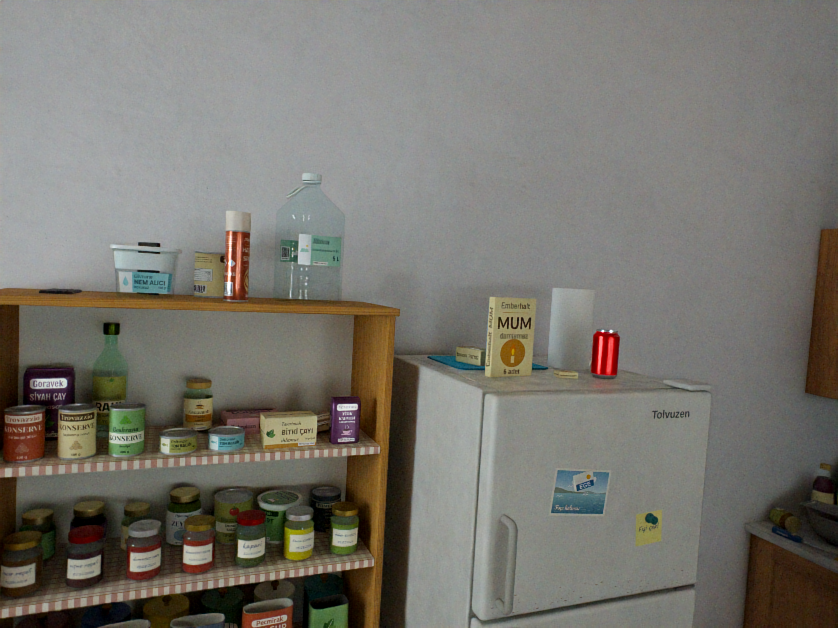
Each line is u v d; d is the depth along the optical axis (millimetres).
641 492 1406
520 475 1279
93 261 1593
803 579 2367
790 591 2409
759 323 2515
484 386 1343
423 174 1914
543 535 1313
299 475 1822
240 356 1730
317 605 1654
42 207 1542
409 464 1664
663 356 2340
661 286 2308
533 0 2007
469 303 2012
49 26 1517
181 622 1525
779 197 2497
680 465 1443
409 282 1926
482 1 1940
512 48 1993
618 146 2182
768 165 2460
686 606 1487
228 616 1647
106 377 1501
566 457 1319
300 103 1756
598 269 2194
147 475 1665
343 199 1826
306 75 1756
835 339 2514
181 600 1662
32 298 1253
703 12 2273
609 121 2158
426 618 1530
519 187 2046
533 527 1302
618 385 1463
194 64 1644
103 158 1583
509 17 1980
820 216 2595
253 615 1537
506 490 1269
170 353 1660
